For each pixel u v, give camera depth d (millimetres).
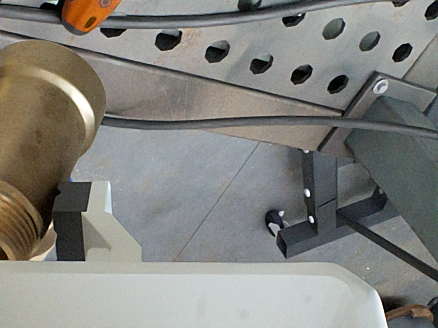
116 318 177
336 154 661
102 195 230
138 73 513
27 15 437
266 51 551
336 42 576
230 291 185
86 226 223
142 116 541
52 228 254
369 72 617
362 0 530
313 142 646
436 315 3323
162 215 2102
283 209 2333
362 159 636
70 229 227
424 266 1905
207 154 2012
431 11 628
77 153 253
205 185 2094
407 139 607
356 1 530
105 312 178
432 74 654
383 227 2678
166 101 541
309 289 186
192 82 540
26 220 220
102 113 268
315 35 562
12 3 436
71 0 432
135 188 1980
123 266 192
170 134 1901
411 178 600
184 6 492
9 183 218
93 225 218
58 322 175
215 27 515
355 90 625
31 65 249
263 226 2349
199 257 2313
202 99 555
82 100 254
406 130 481
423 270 1914
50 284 185
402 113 625
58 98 248
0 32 448
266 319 178
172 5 487
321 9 529
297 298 183
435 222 581
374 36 663
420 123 630
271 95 587
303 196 2333
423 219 589
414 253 2921
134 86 519
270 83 576
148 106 537
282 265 194
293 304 182
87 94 256
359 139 640
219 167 2069
